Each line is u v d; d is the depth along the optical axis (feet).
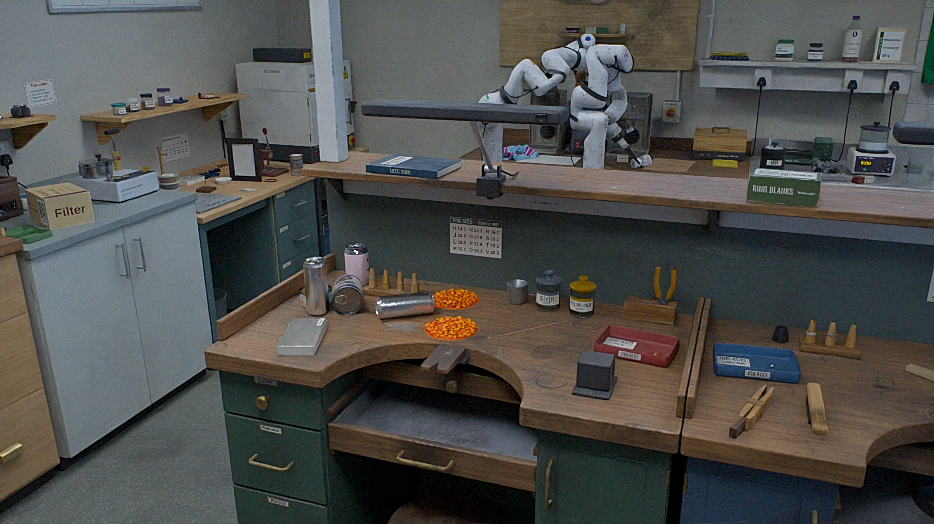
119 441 10.263
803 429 4.720
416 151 15.764
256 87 14.292
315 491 6.001
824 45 12.639
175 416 10.870
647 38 13.474
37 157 10.885
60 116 11.172
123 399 10.187
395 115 5.541
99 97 11.802
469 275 7.044
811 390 4.899
